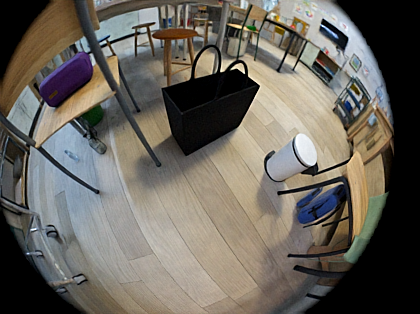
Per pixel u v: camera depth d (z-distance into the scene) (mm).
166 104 487
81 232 403
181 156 678
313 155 397
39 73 190
